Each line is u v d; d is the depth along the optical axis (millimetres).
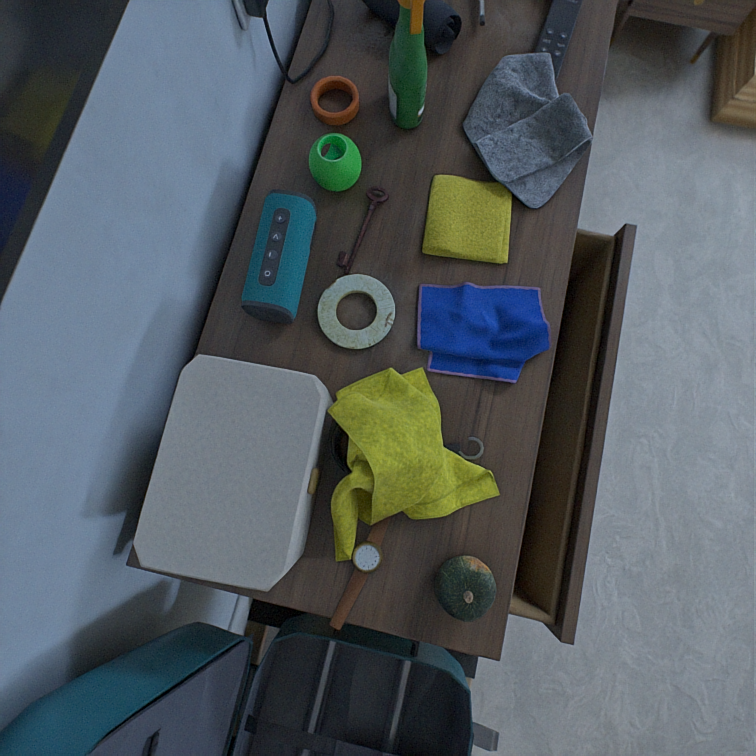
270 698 818
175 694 528
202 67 503
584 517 587
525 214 638
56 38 267
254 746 804
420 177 648
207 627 670
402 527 558
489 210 631
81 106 296
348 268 613
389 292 607
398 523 559
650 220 1556
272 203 567
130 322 483
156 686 499
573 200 643
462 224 624
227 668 646
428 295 611
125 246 448
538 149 630
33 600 437
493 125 648
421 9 479
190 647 599
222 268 665
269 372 492
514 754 1253
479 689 1282
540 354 600
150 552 456
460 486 557
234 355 597
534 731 1263
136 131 425
